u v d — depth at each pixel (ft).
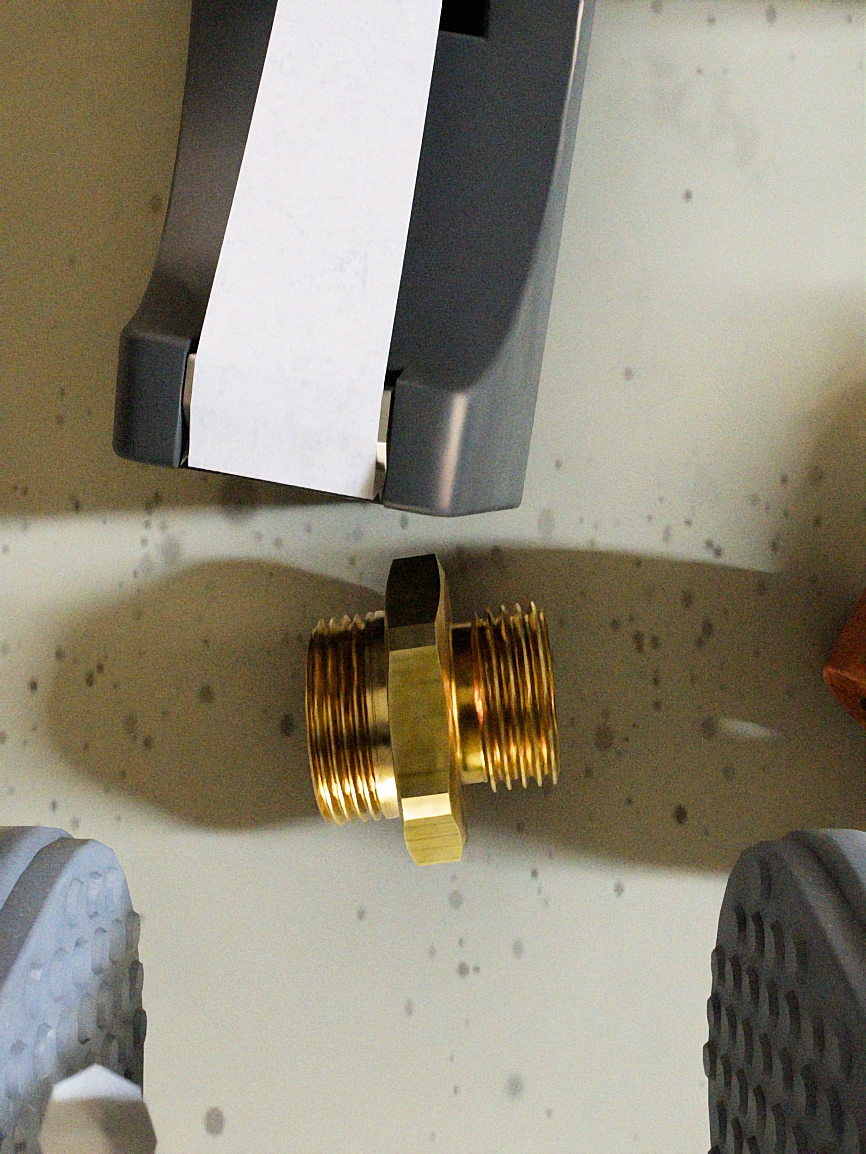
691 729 0.525
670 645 0.526
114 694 0.542
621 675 0.527
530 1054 0.526
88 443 0.545
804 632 0.522
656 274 0.530
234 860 0.537
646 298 0.530
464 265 0.394
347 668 0.453
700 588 0.526
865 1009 0.215
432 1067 0.529
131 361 0.324
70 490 0.545
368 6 0.373
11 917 0.237
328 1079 0.532
